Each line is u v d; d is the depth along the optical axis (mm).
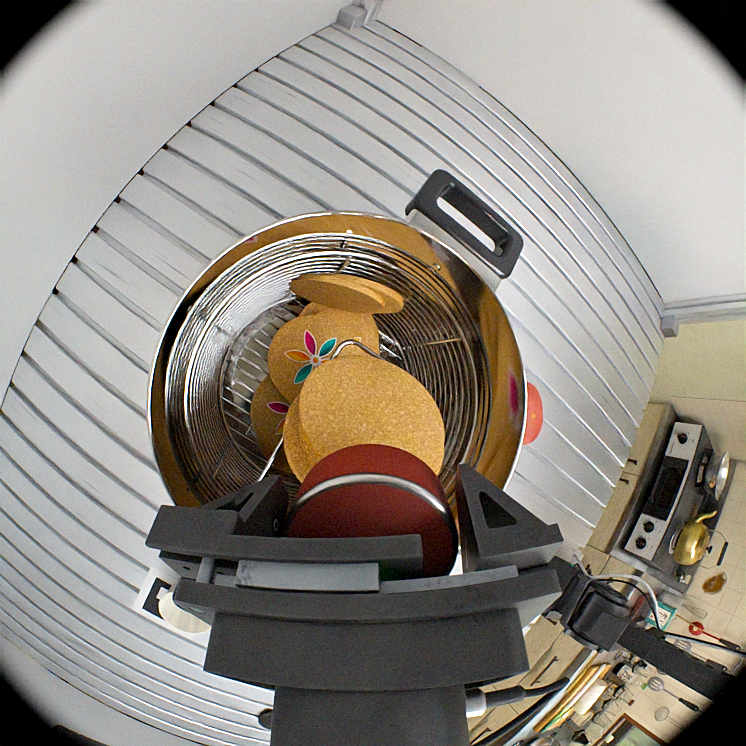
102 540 309
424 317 303
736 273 375
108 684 281
